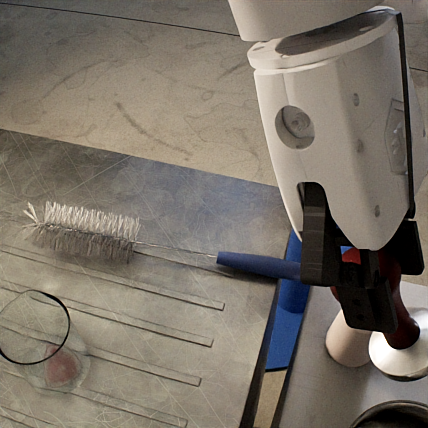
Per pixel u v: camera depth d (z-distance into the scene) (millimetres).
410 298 629
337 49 226
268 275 604
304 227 260
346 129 230
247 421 730
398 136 268
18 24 2453
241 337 572
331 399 559
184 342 568
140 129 2021
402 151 274
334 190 245
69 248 639
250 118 2055
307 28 222
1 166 717
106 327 578
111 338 571
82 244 642
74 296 600
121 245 586
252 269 602
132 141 1984
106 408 525
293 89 231
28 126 2037
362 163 238
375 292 297
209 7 2512
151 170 711
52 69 2242
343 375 574
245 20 238
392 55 262
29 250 637
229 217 666
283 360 1473
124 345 566
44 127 2032
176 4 2530
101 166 716
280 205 677
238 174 1888
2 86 2182
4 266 623
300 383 570
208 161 1924
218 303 594
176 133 2008
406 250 336
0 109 2097
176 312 589
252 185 696
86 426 514
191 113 2072
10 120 2058
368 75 239
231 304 595
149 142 1981
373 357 379
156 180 701
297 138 253
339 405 555
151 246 640
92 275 614
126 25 2428
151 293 603
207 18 2457
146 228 656
